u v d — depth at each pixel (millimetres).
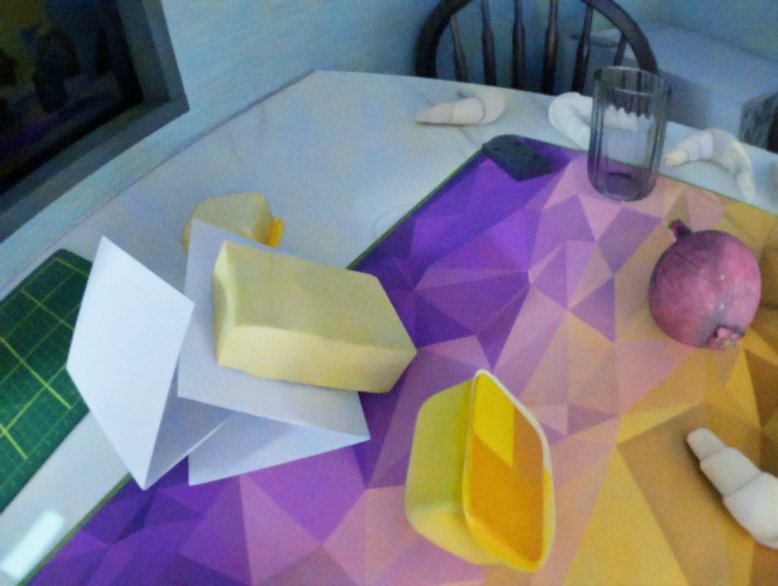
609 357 284
